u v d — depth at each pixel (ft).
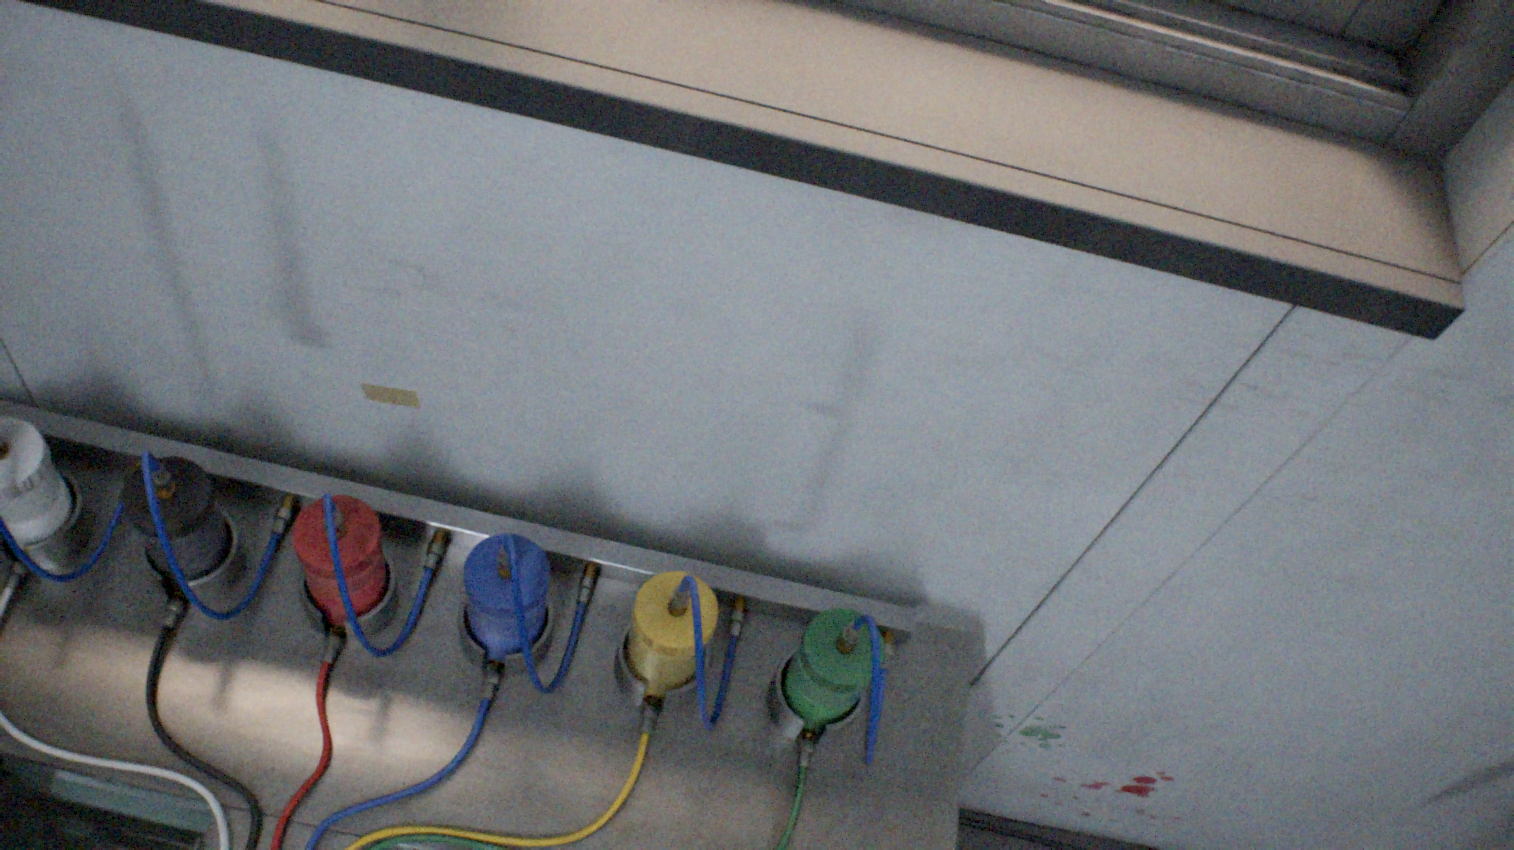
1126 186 2.482
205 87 2.630
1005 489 3.409
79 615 3.355
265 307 3.261
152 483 2.924
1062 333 2.845
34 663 3.270
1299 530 3.345
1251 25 2.659
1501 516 3.145
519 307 3.089
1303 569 3.502
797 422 3.305
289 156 2.768
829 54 2.534
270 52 2.420
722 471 3.565
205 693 3.308
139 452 3.526
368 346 3.333
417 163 2.723
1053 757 4.929
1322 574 3.508
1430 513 3.184
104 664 3.300
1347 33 2.631
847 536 3.754
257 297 3.230
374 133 2.667
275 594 3.479
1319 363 2.784
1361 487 3.141
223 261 3.125
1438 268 2.517
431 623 3.512
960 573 3.830
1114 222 2.438
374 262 3.033
